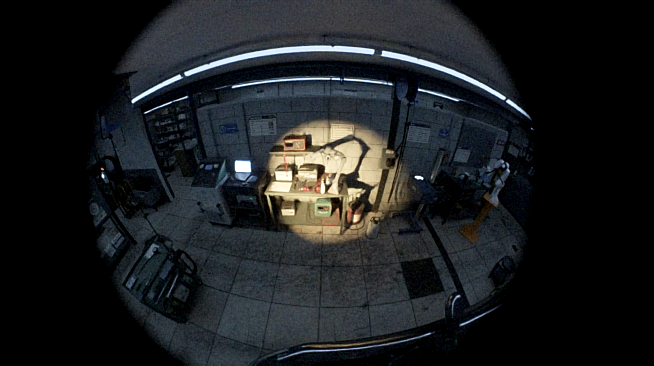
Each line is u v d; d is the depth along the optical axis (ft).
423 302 4.604
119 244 5.243
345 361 1.931
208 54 2.728
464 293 4.229
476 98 5.238
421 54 2.738
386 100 6.401
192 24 1.170
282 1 1.190
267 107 6.933
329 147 6.016
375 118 6.854
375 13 1.385
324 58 5.119
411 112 6.461
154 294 3.279
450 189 7.721
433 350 1.511
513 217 6.981
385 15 1.379
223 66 4.548
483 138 6.299
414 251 6.950
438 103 14.728
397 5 1.043
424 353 1.320
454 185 7.359
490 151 6.605
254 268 6.599
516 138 7.328
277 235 8.393
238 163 7.972
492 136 6.071
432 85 5.527
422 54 2.713
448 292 4.602
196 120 7.269
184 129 18.708
